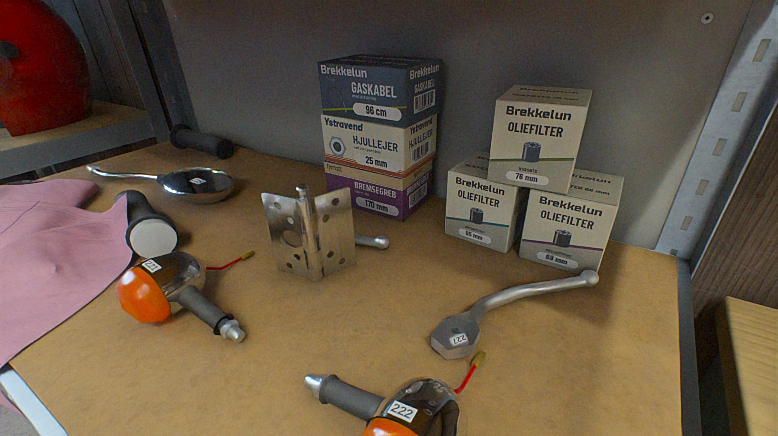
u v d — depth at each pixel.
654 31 0.334
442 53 0.446
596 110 0.386
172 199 0.535
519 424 0.242
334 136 0.461
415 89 0.394
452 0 0.414
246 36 0.605
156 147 0.734
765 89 0.311
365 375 0.276
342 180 0.487
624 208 0.412
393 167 0.433
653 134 0.368
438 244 0.422
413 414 0.192
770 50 0.300
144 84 0.798
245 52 0.622
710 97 0.333
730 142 0.338
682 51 0.330
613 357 0.285
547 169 0.343
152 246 0.394
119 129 0.783
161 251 0.402
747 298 0.395
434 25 0.436
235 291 0.360
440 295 0.349
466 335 0.291
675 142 0.362
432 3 0.427
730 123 0.332
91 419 0.251
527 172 0.353
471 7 0.406
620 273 0.371
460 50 0.433
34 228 0.423
